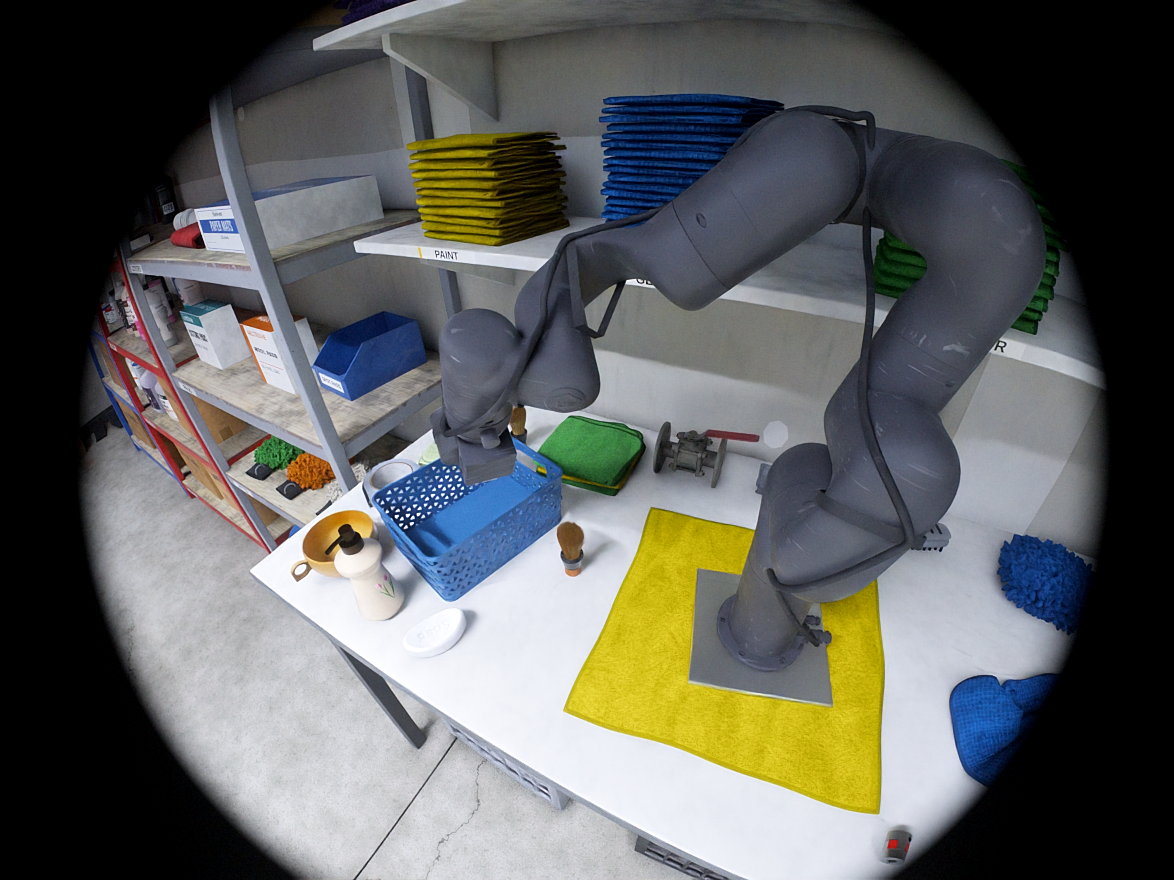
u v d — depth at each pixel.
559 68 0.724
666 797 0.484
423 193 0.697
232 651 1.511
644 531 0.807
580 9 0.536
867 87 0.549
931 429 0.313
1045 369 0.618
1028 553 0.665
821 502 0.355
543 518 0.785
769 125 0.292
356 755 1.259
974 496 0.785
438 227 0.714
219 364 1.230
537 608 0.691
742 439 0.823
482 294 1.087
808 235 0.315
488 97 0.783
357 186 0.875
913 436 0.310
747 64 0.603
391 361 1.122
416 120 0.869
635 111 0.495
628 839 1.098
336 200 0.847
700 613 0.665
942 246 0.271
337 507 0.874
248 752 1.230
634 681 0.595
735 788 0.488
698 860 0.434
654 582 0.721
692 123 0.478
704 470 0.946
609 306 0.456
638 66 0.671
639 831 0.461
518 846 1.086
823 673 0.582
